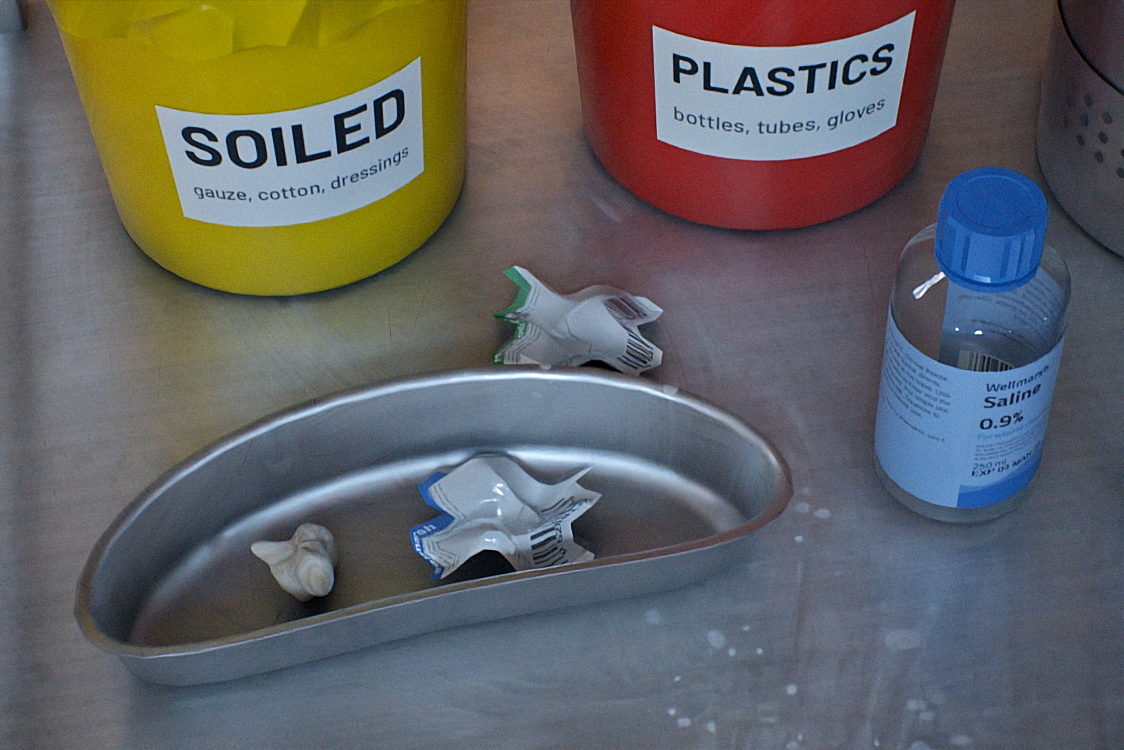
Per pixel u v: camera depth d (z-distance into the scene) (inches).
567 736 30.42
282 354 35.25
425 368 34.97
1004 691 30.70
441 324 35.59
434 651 31.41
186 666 30.26
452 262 36.50
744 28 33.24
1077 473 33.21
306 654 30.77
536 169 37.92
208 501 32.16
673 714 30.60
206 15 30.71
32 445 34.15
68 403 34.69
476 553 32.47
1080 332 35.09
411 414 32.90
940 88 39.00
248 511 32.73
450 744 30.38
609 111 36.32
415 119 34.38
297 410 32.31
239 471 32.27
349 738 30.49
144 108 33.21
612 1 34.24
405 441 33.17
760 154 35.21
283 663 30.80
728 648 31.30
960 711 30.51
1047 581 31.91
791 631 31.46
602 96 36.26
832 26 33.29
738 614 31.68
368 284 36.22
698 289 35.94
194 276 36.02
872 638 31.35
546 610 31.82
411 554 32.49
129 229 36.63
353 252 35.55
